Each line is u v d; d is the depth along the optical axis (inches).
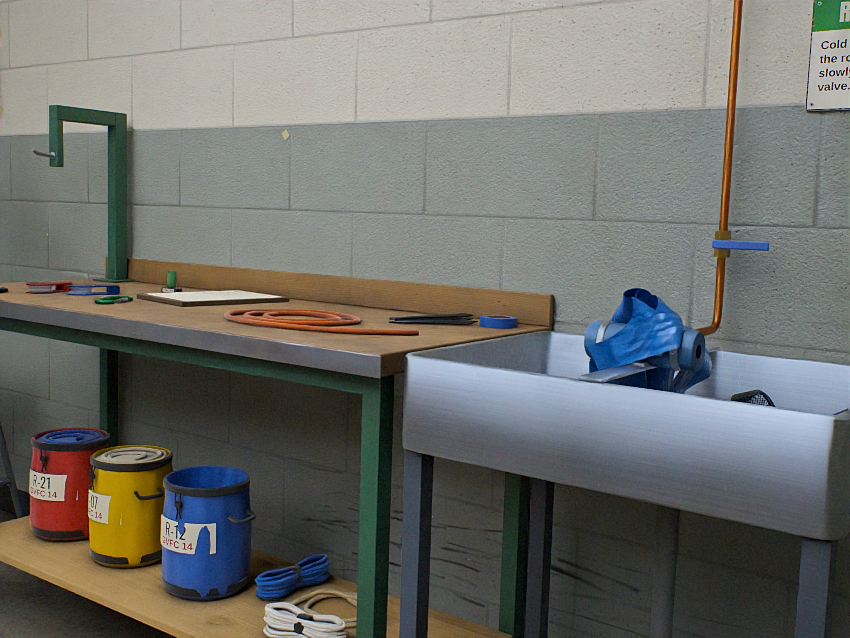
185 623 81.94
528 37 80.41
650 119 74.49
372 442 64.46
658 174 74.37
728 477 49.32
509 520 81.45
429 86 86.72
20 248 127.71
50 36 120.70
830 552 47.04
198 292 95.95
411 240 89.00
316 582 90.64
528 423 56.21
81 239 119.51
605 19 76.20
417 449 61.22
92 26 115.52
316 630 77.30
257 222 100.87
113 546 92.92
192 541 85.33
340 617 84.13
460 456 59.26
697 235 72.91
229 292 97.12
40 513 100.25
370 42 90.43
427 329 75.47
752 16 69.44
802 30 67.47
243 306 88.43
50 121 104.30
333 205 94.45
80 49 117.22
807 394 65.25
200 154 105.51
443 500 88.70
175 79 107.19
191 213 107.03
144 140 111.04
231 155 102.62
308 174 96.17
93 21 115.34
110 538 92.85
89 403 120.65
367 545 65.29
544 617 77.87
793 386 65.77
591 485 54.01
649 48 74.18
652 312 57.66
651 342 57.64
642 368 57.81
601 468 53.58
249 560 89.88
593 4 76.87
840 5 65.70
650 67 74.22
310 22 94.77
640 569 77.34
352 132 92.43
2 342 131.72
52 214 122.85
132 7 110.84
